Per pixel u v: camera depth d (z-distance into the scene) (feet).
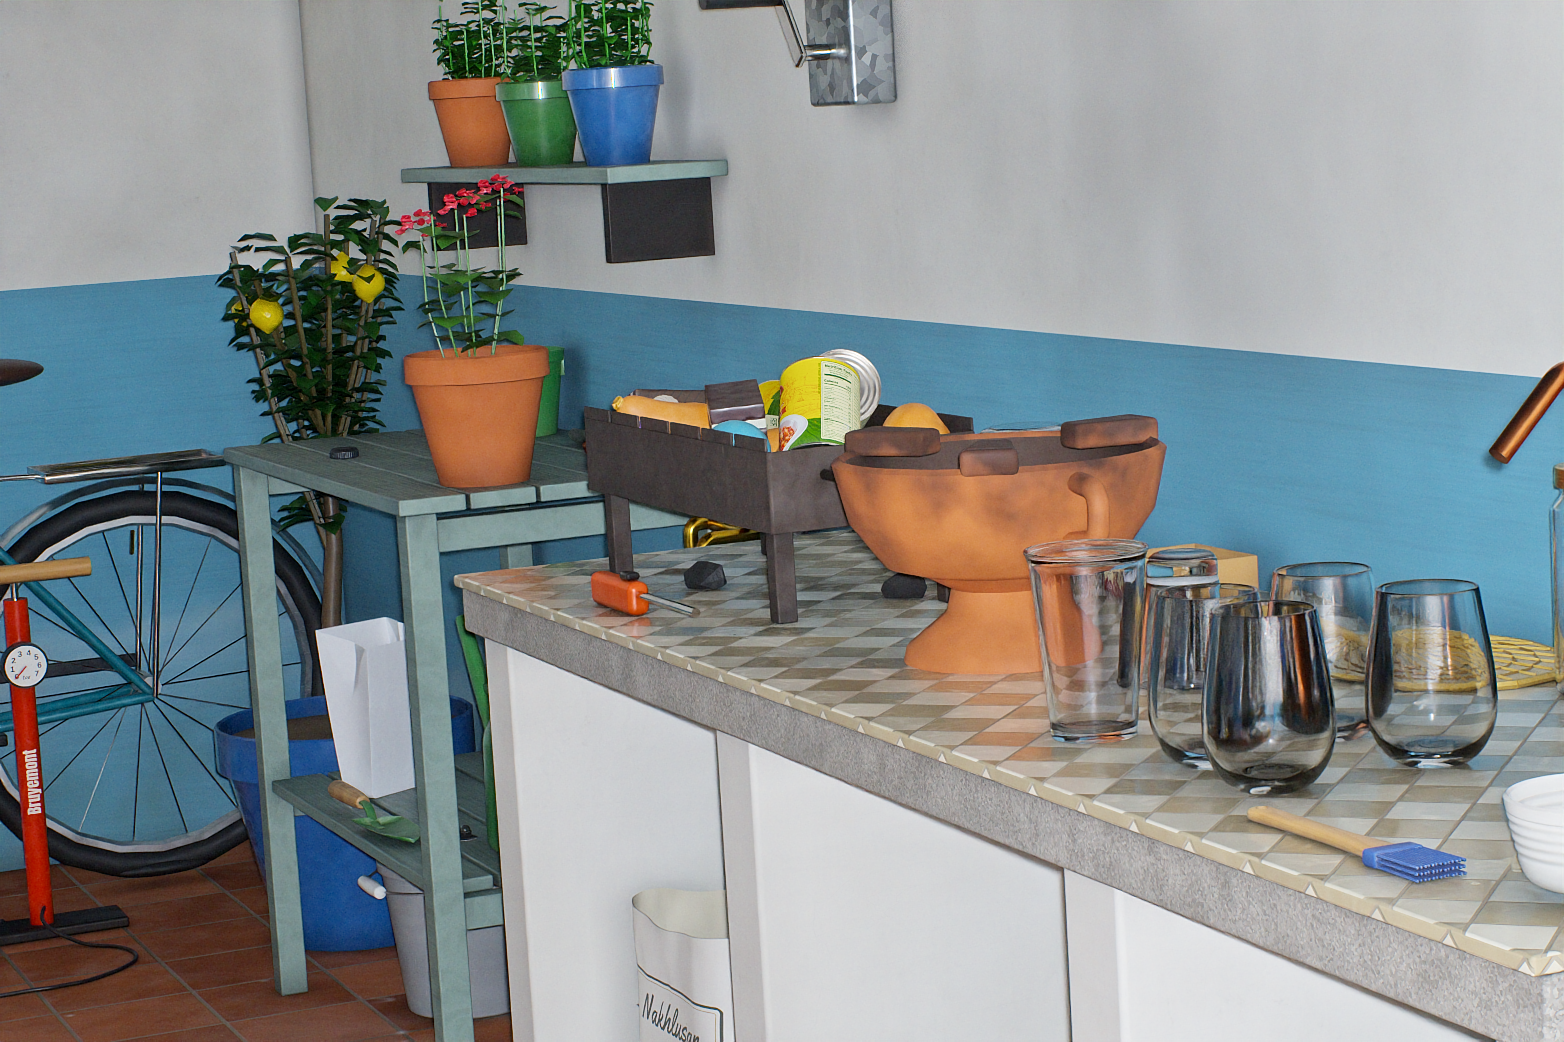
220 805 19.474
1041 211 11.146
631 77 13.719
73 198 18.811
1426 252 9.121
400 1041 15.043
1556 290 8.605
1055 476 8.712
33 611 18.936
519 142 14.679
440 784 13.377
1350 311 9.496
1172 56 10.257
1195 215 10.229
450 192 15.794
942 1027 9.688
